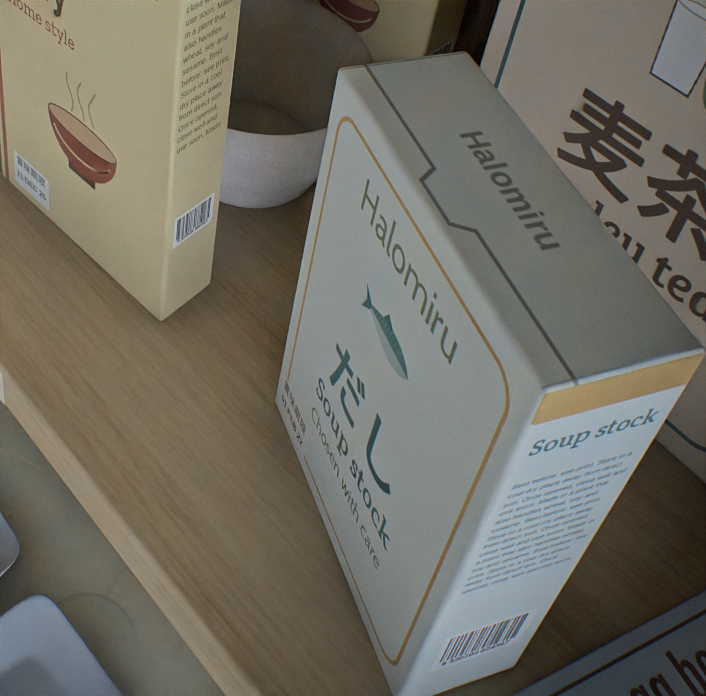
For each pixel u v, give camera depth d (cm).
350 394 26.7
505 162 22.5
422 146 22.7
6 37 35.2
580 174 32.4
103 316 35.4
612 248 20.7
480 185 21.8
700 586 29.8
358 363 25.9
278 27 43.5
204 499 30.5
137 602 66.6
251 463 31.5
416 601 24.3
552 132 32.8
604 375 18.2
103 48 30.8
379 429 25.1
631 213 31.3
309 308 28.9
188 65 28.7
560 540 22.5
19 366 33.5
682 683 27.4
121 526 29.8
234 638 27.4
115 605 66.3
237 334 35.3
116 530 30.2
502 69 33.7
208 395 33.3
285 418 32.4
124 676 63.0
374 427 25.4
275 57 44.0
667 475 32.6
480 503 20.6
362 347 25.5
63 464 31.9
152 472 31.0
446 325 21.0
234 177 37.3
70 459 31.2
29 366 33.5
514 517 20.8
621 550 30.4
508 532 21.2
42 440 32.7
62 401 32.6
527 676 27.4
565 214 21.4
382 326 24.1
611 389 18.5
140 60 29.6
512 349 18.6
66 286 36.3
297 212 40.2
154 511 30.0
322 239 27.2
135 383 33.4
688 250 30.0
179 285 35.0
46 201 38.2
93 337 34.7
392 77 24.6
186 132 30.4
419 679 25.5
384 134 22.9
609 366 18.4
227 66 30.4
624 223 31.6
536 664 27.6
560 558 23.3
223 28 29.2
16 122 37.4
